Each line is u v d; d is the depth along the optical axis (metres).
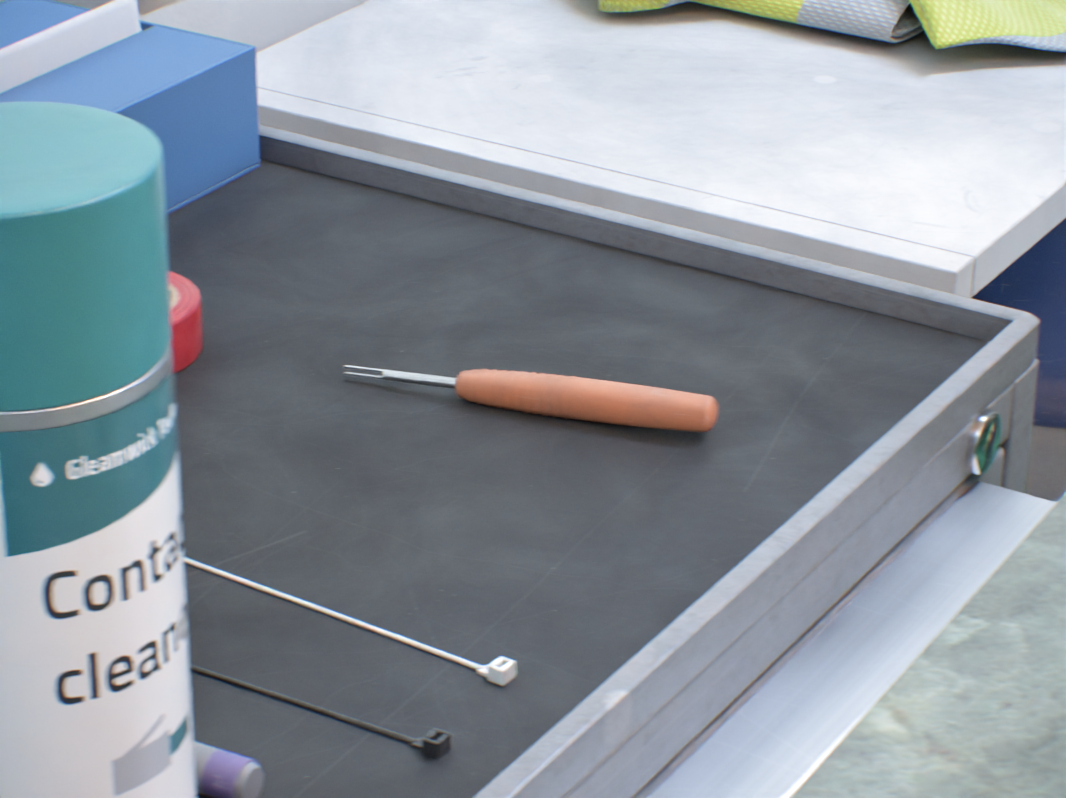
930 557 0.919
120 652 0.621
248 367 0.966
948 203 1.179
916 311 1.003
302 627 0.814
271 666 0.795
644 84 1.302
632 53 1.340
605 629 0.815
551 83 1.303
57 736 0.622
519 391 0.932
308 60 1.328
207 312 1.005
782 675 0.854
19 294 0.575
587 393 0.924
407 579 0.839
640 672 0.775
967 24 1.321
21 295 0.575
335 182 1.114
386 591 0.833
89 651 0.616
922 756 0.667
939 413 0.920
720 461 0.908
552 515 0.875
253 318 1.001
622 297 1.019
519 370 0.966
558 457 0.909
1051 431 1.737
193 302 0.967
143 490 0.611
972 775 0.660
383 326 0.996
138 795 0.639
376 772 0.749
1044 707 0.686
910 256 1.130
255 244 1.059
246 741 0.762
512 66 1.322
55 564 0.604
